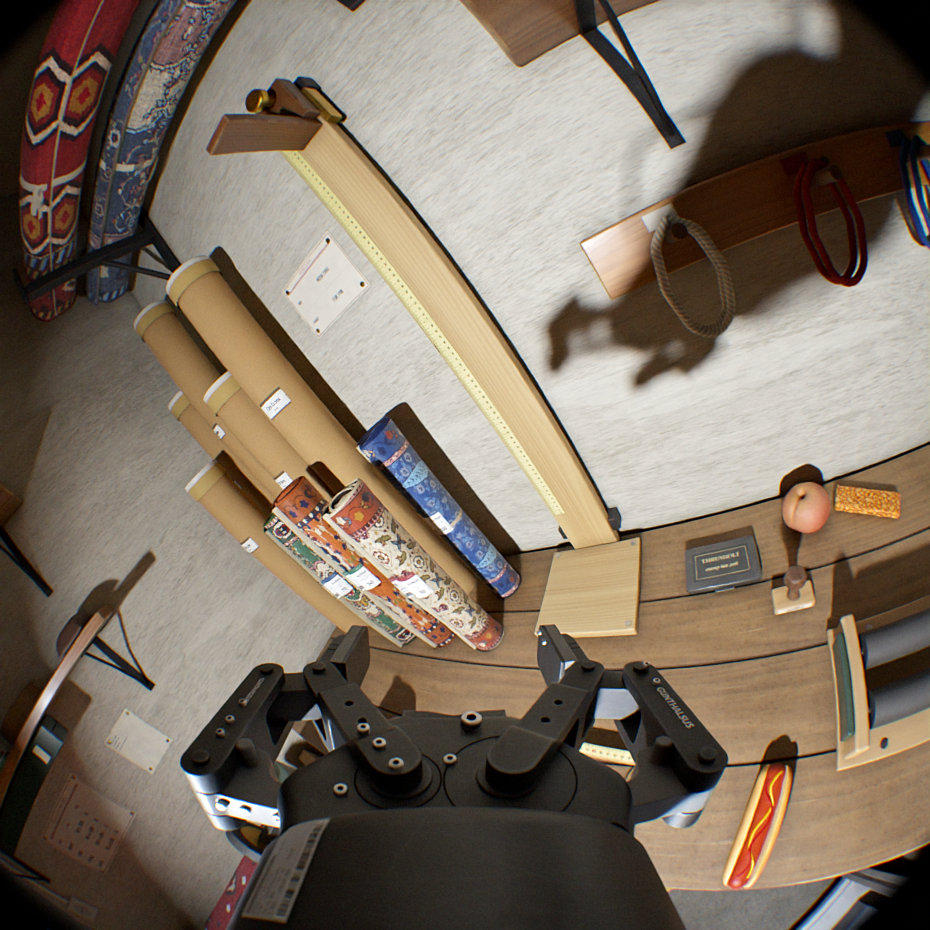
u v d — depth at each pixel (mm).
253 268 551
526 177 334
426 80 274
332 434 621
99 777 340
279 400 568
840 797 100
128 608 592
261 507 860
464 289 427
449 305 445
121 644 547
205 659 699
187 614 706
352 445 651
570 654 120
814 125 129
